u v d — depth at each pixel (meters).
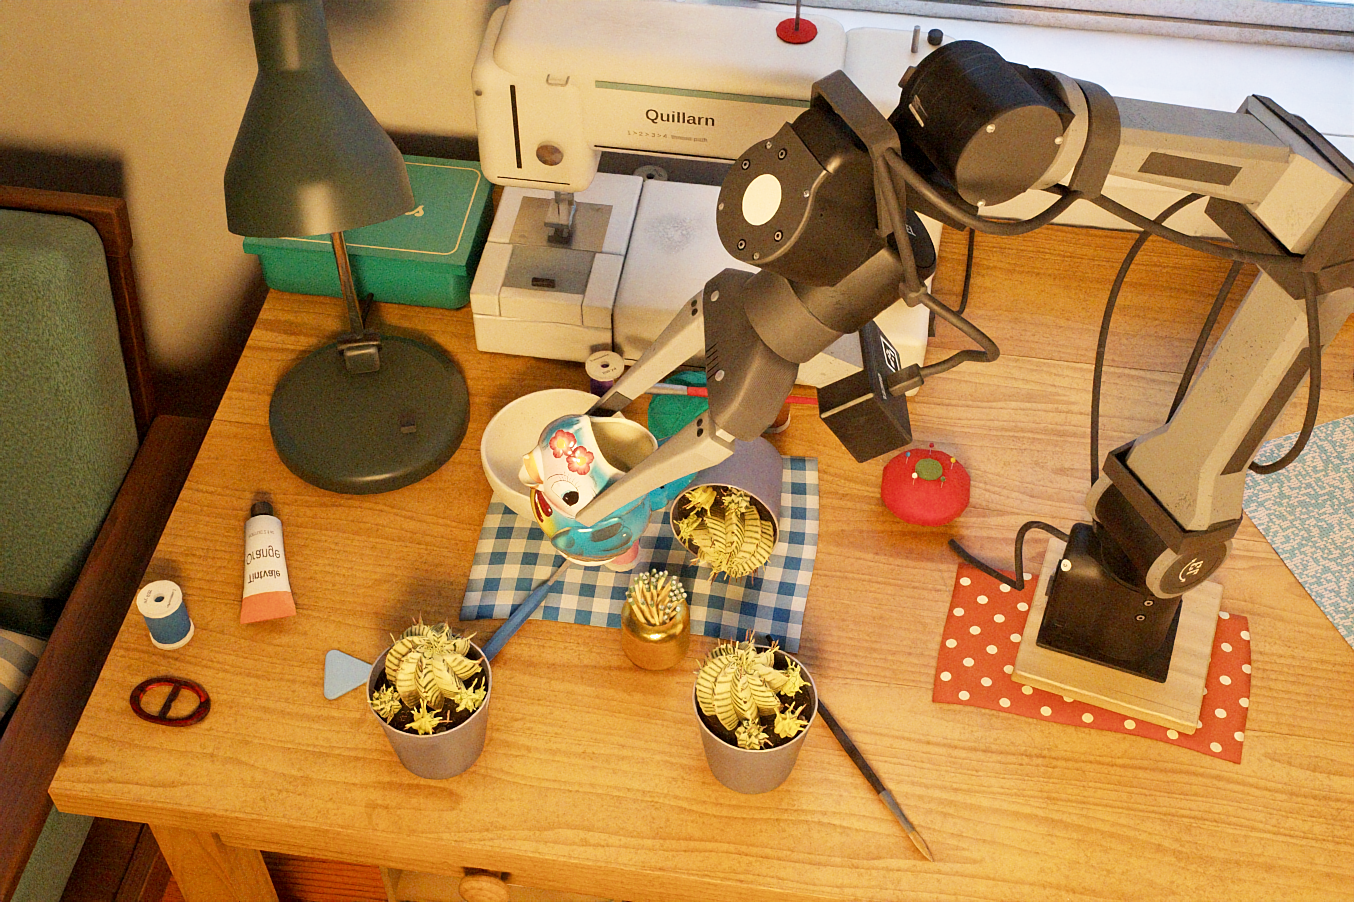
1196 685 1.214
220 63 1.597
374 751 1.192
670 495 0.962
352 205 1.068
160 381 1.971
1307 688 1.231
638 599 1.210
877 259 0.783
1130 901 1.122
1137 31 1.587
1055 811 1.165
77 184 1.747
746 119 1.268
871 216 0.763
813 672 1.237
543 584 1.276
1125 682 1.215
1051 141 0.764
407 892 1.830
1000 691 1.226
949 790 1.175
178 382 1.967
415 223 1.464
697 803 1.167
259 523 1.289
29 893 1.504
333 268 1.458
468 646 1.149
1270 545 1.316
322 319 1.473
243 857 1.349
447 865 1.259
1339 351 1.453
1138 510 1.126
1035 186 0.796
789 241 0.738
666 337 0.910
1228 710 1.217
